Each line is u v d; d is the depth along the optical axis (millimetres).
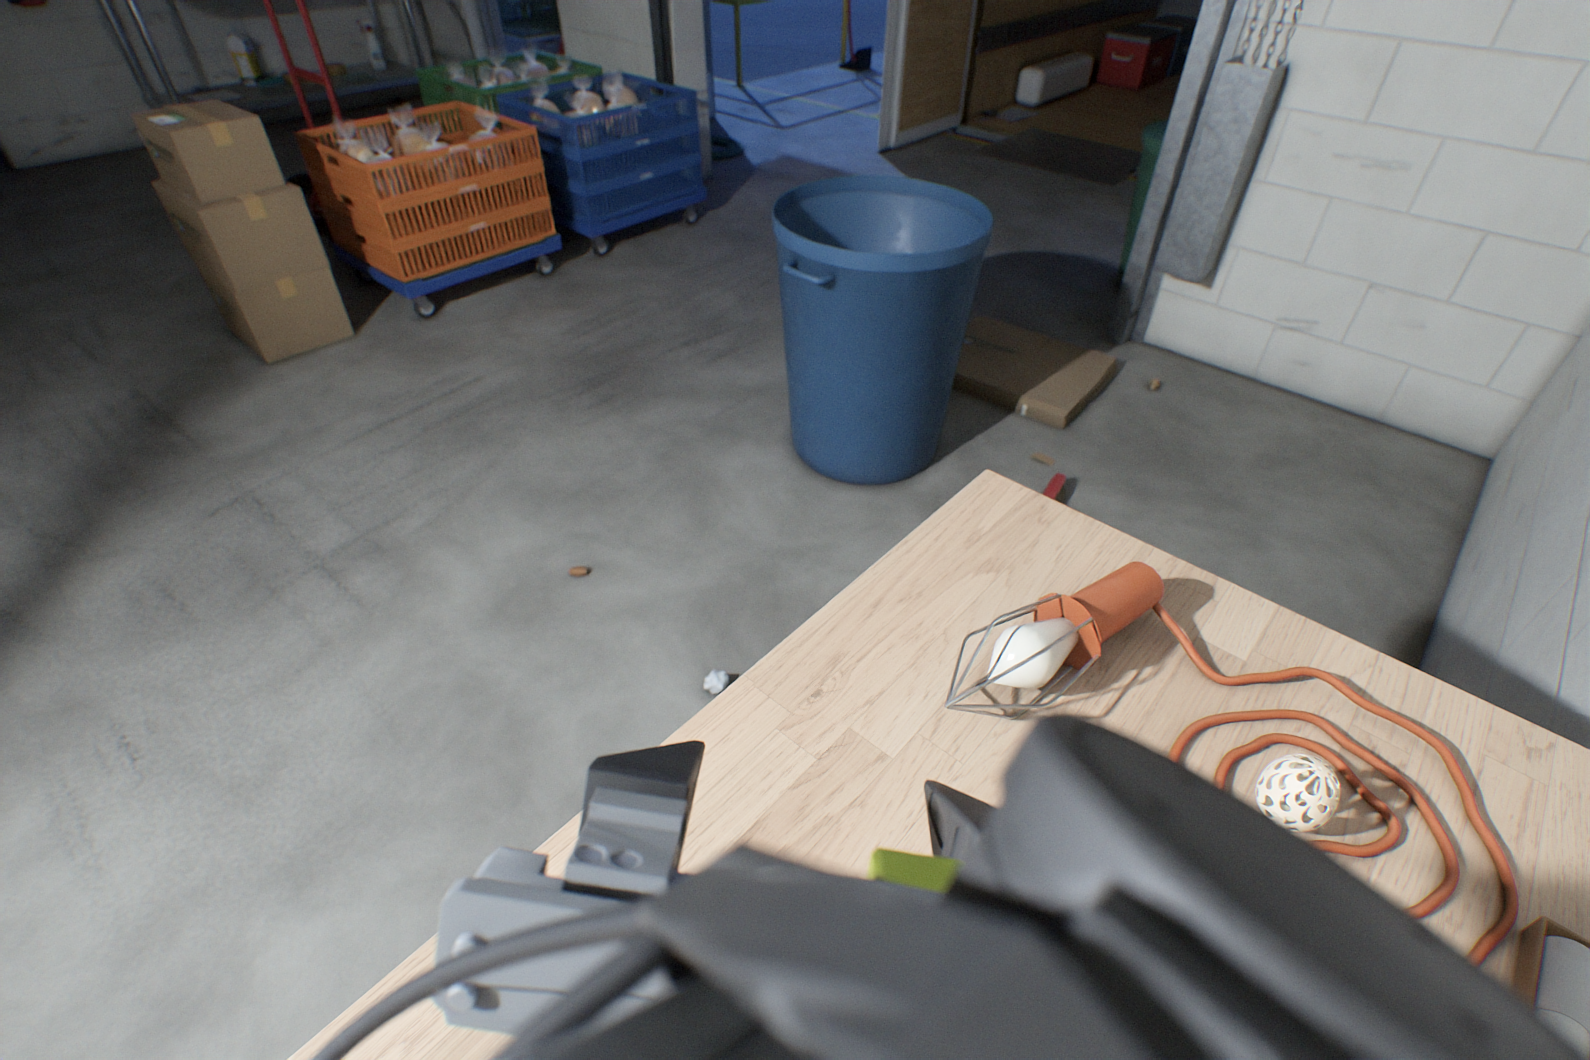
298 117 5016
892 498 2248
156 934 1326
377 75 4870
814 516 2181
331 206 2966
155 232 3589
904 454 2231
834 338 1976
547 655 1793
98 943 1314
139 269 3289
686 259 3486
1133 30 6084
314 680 1727
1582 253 2097
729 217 3882
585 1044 69
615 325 3004
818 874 72
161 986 1267
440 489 2236
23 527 2079
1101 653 636
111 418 2466
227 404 2540
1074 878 65
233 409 2519
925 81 4712
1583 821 534
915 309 1899
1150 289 2870
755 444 2434
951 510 769
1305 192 2430
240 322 2718
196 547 2036
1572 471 1491
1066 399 2557
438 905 1372
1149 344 2980
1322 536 2163
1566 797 547
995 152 4776
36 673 1725
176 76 4495
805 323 2008
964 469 2360
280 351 2741
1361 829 526
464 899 162
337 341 2865
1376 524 2207
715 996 82
